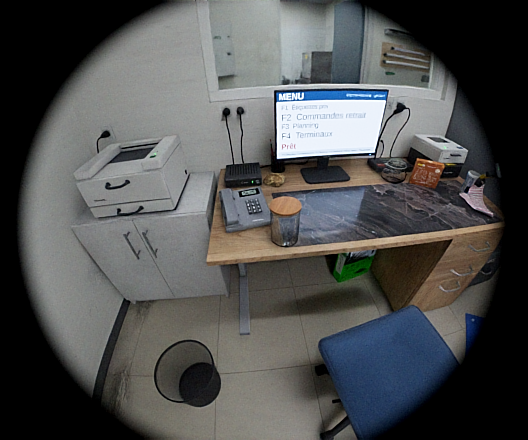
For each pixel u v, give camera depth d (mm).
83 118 1019
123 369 1064
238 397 967
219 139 1182
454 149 974
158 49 877
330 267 1570
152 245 1043
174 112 1069
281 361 1094
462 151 977
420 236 746
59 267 865
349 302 1340
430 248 920
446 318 1177
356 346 707
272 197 1004
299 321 1265
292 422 870
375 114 958
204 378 1036
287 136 1001
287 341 1176
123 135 1110
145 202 915
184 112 1074
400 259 1153
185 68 945
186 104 1051
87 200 878
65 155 940
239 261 723
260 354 1129
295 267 1588
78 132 1031
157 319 1310
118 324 1238
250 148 1230
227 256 725
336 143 1040
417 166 980
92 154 1152
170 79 968
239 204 880
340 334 763
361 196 967
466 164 1113
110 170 883
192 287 1285
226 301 1397
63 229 914
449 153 983
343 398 600
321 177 1109
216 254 735
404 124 1096
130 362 1097
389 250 1255
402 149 1297
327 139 1024
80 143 1050
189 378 1036
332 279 1486
